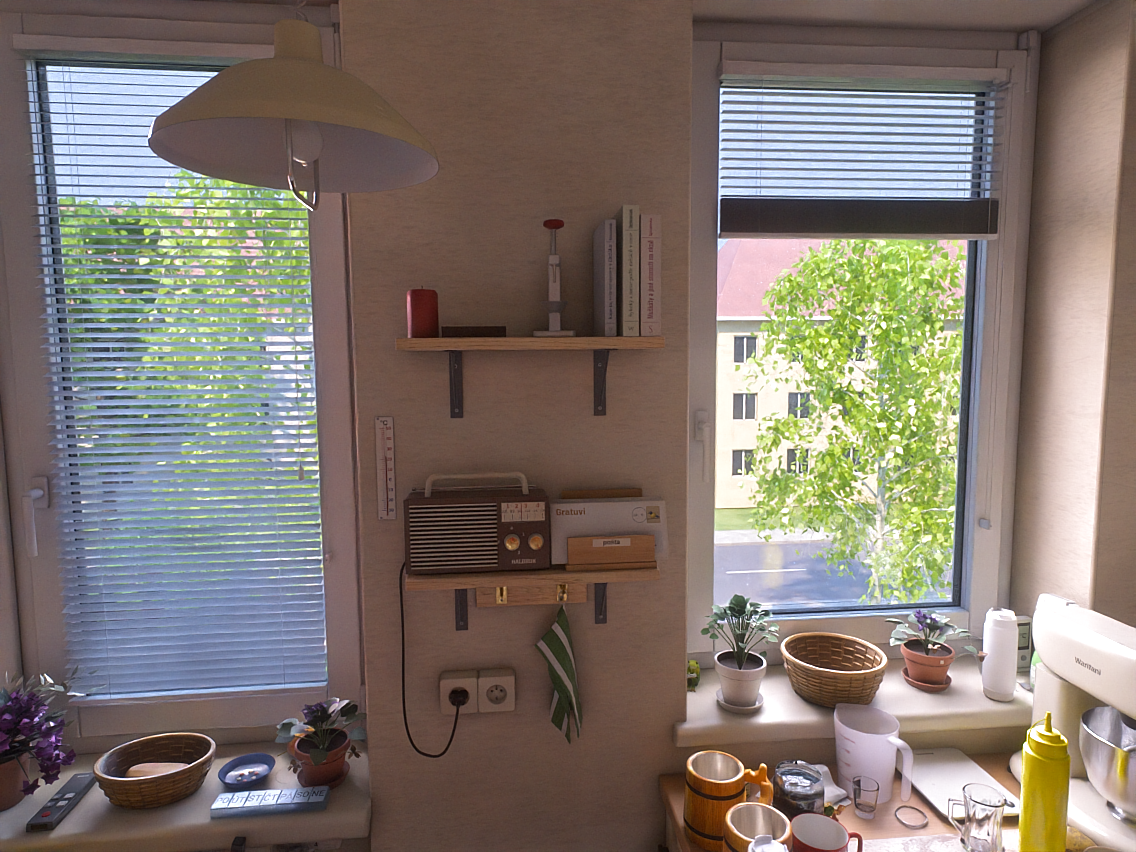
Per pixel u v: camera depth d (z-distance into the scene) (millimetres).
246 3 1477
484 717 1431
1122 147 1455
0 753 1412
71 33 1428
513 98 1322
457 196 1328
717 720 1481
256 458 1517
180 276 1480
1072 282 1579
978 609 1755
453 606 1402
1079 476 1570
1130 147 1455
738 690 1501
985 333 1688
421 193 1321
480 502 1271
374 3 1282
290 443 1541
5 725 1366
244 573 1551
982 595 1752
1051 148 1632
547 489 1399
